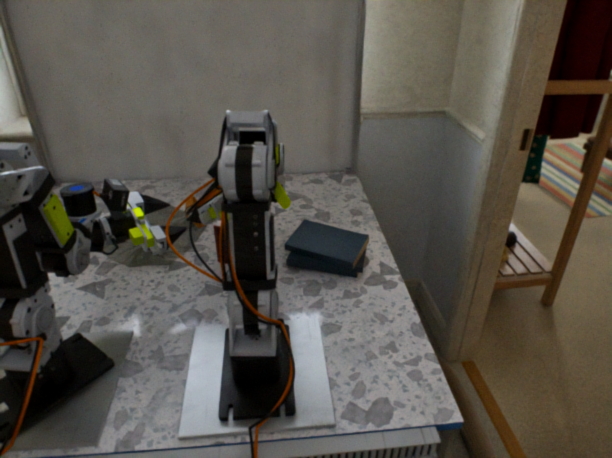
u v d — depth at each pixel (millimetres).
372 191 1852
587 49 1609
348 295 1040
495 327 2016
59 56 1329
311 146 1568
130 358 872
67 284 1063
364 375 843
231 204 690
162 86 1413
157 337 921
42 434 719
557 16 1192
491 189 1447
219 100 1448
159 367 854
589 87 1601
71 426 733
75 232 819
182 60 1375
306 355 873
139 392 805
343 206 1400
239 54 1392
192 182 1536
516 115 1313
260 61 1402
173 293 1040
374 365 864
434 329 1956
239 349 769
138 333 930
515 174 1430
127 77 1383
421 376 842
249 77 1426
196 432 729
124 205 913
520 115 1314
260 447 721
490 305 2142
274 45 1382
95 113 1432
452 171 1711
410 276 2111
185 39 1350
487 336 1968
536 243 2603
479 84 1461
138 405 781
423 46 1580
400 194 1877
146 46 1346
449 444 1530
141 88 1401
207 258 1159
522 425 1592
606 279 2317
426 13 1525
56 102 1405
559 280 2063
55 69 1350
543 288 2252
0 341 716
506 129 1345
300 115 1512
